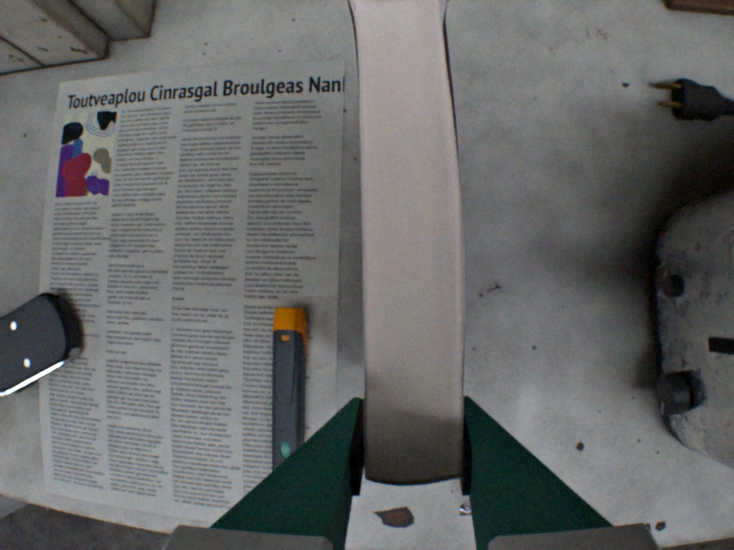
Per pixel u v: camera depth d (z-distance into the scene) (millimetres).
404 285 127
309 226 321
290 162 324
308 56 327
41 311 309
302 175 323
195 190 328
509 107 316
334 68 325
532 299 308
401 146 129
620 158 308
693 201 278
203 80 332
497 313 310
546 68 315
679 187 304
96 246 331
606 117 311
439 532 305
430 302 127
